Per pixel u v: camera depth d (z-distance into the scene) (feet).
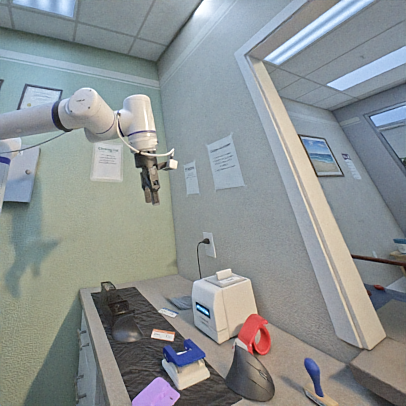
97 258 3.588
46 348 2.682
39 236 3.451
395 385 1.060
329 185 7.410
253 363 1.377
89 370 2.080
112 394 1.320
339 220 6.552
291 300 1.938
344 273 1.652
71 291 3.176
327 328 1.607
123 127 2.040
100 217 4.010
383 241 6.875
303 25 2.639
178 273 3.899
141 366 1.575
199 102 4.417
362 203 7.659
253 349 1.702
